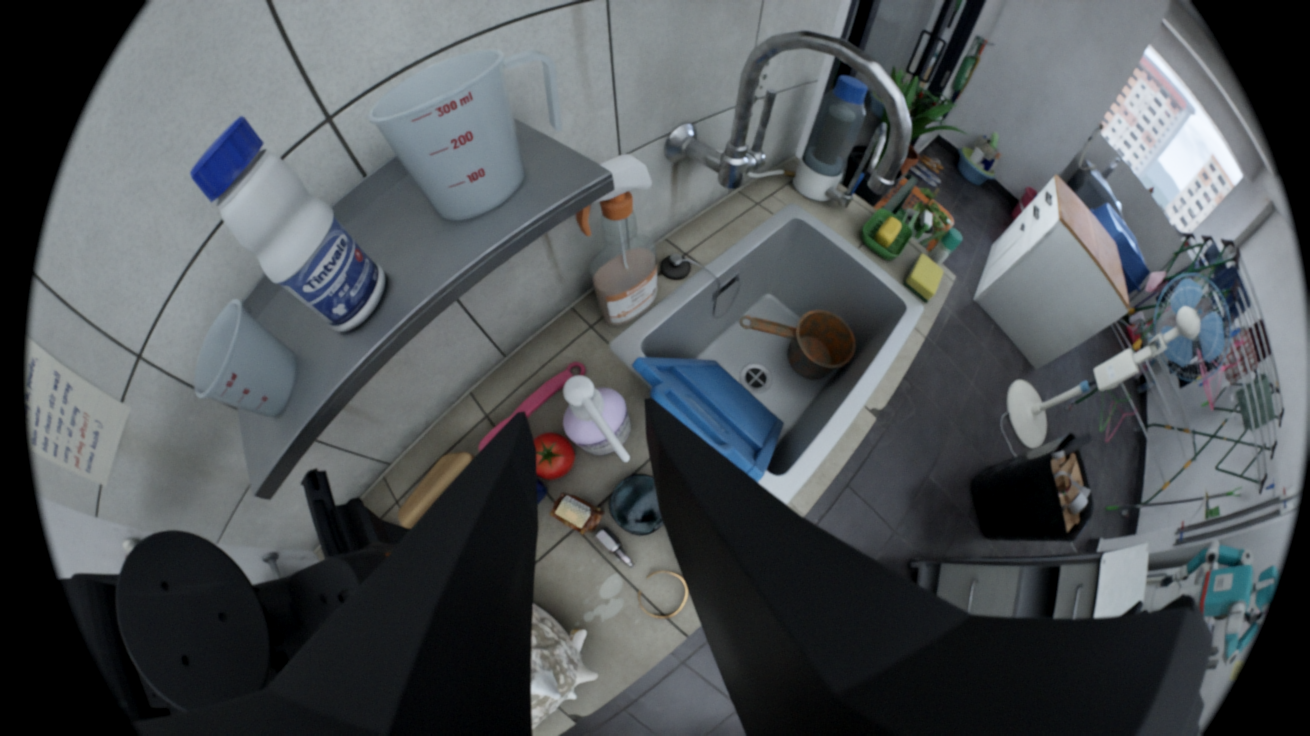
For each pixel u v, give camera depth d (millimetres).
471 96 124
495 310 420
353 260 140
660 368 467
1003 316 1511
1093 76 689
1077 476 775
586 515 359
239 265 132
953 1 561
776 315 827
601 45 244
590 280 532
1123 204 1279
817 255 658
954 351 1497
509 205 195
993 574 680
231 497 195
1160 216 915
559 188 200
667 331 568
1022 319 1406
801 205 641
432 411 446
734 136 357
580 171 206
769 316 825
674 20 262
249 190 67
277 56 67
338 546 138
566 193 198
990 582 678
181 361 107
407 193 206
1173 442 854
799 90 513
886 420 1359
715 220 614
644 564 406
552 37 208
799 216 626
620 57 269
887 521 1202
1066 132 1235
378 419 365
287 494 279
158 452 93
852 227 626
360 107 145
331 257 124
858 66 200
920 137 1755
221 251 112
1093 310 969
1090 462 1246
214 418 155
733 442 404
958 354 1492
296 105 104
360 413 334
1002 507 1031
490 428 465
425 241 185
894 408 1380
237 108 66
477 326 415
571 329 524
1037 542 1106
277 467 131
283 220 90
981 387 1426
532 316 487
